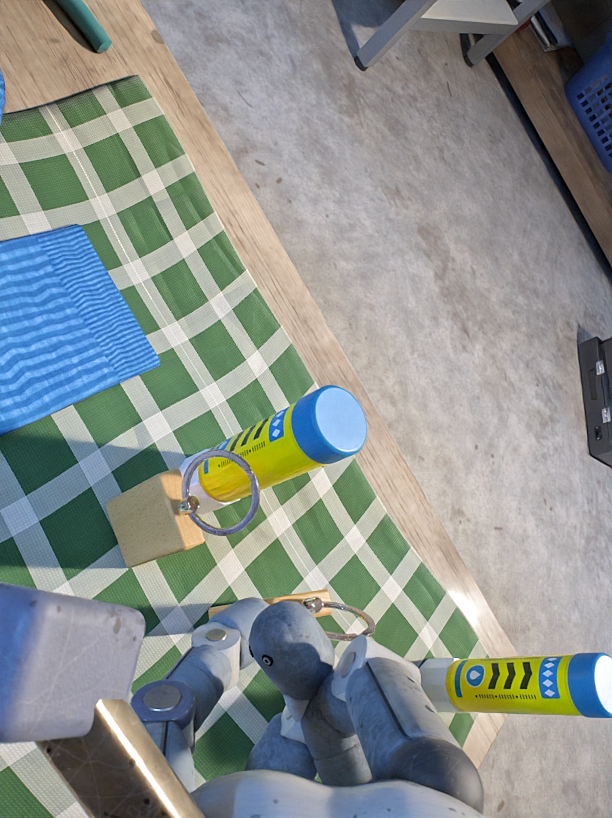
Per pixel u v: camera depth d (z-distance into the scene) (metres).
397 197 1.881
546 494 1.868
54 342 0.268
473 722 0.353
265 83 1.664
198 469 0.273
